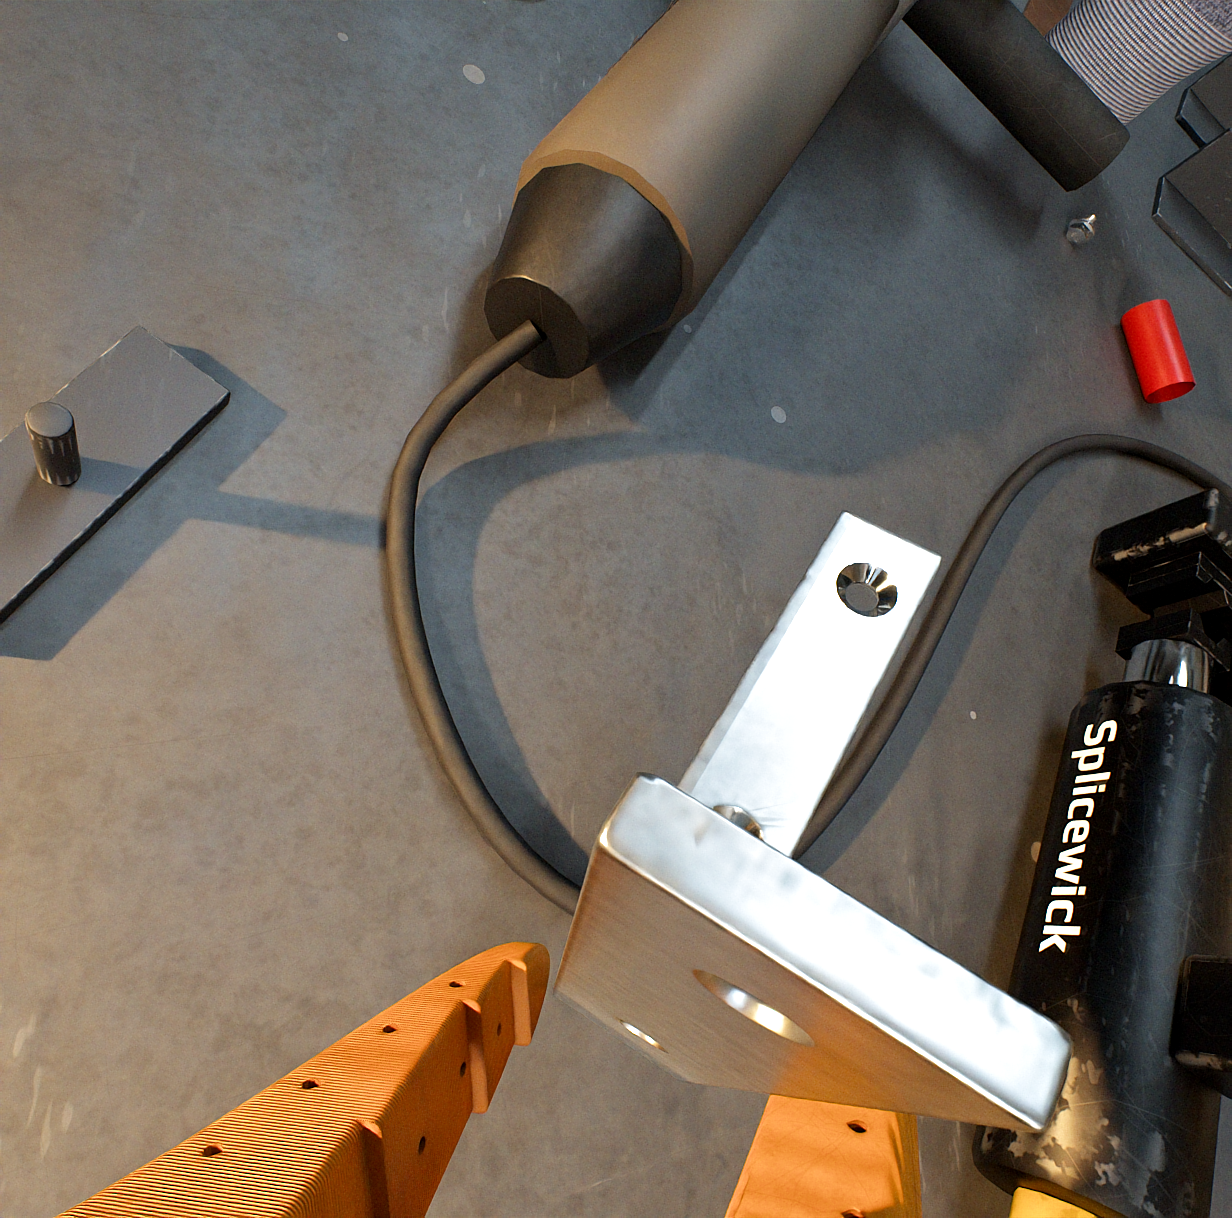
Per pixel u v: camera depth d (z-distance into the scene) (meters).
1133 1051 0.227
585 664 0.241
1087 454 0.387
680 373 0.288
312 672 0.207
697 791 0.136
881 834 0.272
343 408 0.230
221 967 0.181
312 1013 0.187
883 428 0.328
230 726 0.195
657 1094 0.216
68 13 0.226
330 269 0.239
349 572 0.218
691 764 0.138
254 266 0.229
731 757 0.139
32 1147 0.160
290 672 0.204
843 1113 0.076
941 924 0.273
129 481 0.194
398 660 0.217
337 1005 0.189
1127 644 0.328
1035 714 0.321
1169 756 0.272
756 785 0.137
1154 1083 0.223
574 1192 0.201
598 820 0.230
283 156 0.243
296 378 0.226
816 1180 0.069
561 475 0.255
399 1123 0.080
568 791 0.228
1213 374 0.465
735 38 0.251
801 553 0.290
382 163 0.257
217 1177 0.070
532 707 0.230
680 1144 0.215
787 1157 0.071
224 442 0.213
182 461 0.207
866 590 0.299
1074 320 0.415
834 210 0.352
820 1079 0.051
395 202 0.256
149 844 0.182
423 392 0.242
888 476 0.321
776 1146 0.072
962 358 0.364
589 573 0.250
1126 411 0.413
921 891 0.273
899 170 0.382
